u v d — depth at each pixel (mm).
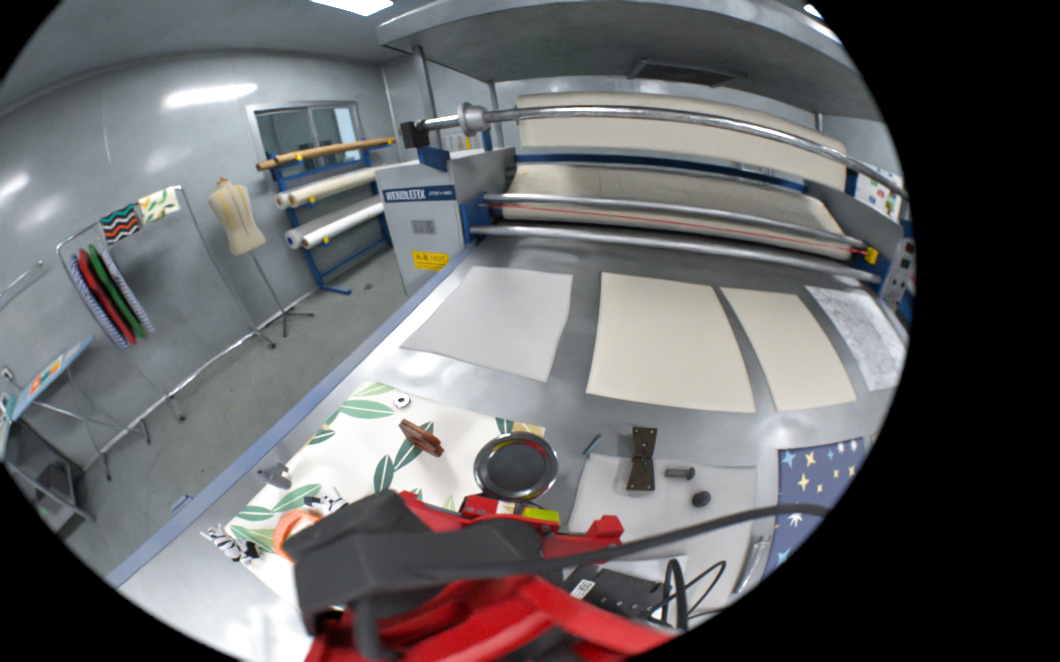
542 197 914
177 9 503
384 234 3632
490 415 353
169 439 1034
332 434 347
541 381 392
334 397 420
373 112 3091
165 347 1456
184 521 153
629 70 842
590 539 86
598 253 752
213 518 178
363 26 1709
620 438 264
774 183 676
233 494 228
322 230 2331
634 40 487
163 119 1166
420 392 414
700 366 314
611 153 2434
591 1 314
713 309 418
